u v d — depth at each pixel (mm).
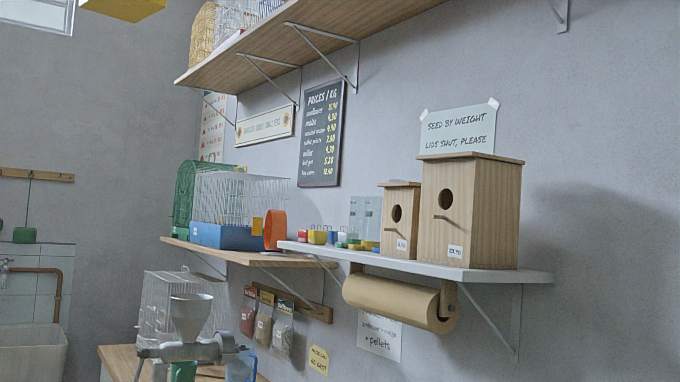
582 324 1009
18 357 2369
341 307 1720
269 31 1743
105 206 3040
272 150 2291
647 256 919
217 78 2403
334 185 1803
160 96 3196
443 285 1087
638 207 939
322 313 1776
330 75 1920
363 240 1375
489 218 1023
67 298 2934
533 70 1159
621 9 1000
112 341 3050
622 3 999
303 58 2009
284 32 1742
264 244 1892
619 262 959
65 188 2942
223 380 2038
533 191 1131
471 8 1339
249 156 2508
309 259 1779
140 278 3129
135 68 3128
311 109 1993
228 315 2550
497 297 1186
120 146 3083
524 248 1137
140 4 1981
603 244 988
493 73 1257
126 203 3096
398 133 1548
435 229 1072
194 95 3296
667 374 874
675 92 904
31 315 2849
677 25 911
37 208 2875
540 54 1148
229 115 2797
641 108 951
